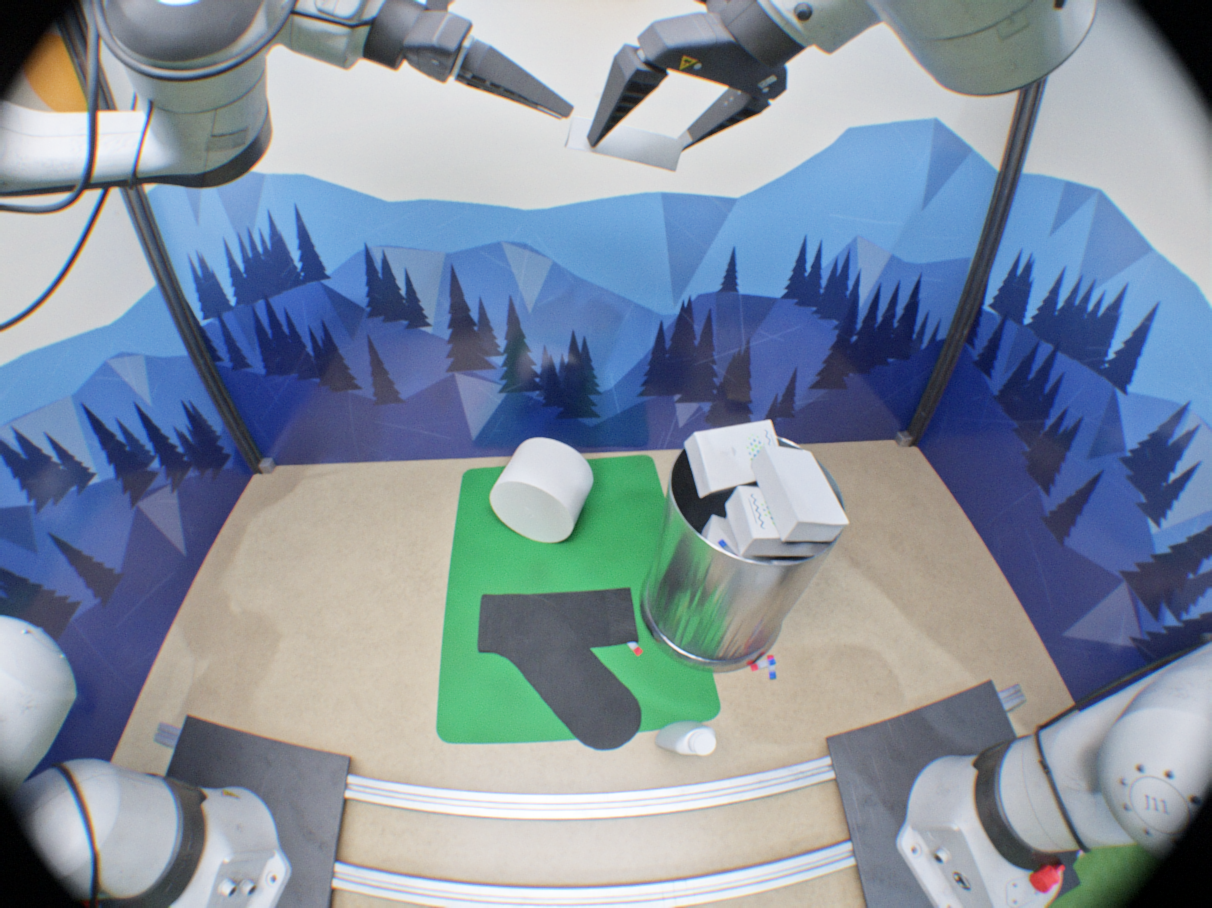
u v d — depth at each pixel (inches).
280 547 26.02
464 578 24.96
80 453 14.41
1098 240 13.73
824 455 33.16
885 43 14.79
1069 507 17.65
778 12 6.95
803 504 14.98
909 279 24.65
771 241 23.35
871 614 22.33
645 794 15.14
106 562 15.58
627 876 13.06
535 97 11.30
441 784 15.96
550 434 32.19
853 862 11.64
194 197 17.46
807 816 14.38
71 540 13.41
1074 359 16.87
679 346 27.98
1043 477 19.84
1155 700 4.33
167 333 21.06
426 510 29.18
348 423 30.25
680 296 25.68
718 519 20.75
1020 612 20.54
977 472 26.25
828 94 17.24
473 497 29.96
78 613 13.11
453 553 26.33
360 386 28.25
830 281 25.00
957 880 9.22
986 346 24.41
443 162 19.42
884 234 22.65
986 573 23.32
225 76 6.01
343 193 19.62
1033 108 14.83
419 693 19.47
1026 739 9.48
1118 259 12.81
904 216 21.72
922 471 31.45
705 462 17.58
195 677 17.72
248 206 18.79
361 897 11.24
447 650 21.36
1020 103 15.20
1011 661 18.18
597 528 27.96
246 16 5.30
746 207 21.99
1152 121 8.98
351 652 20.82
